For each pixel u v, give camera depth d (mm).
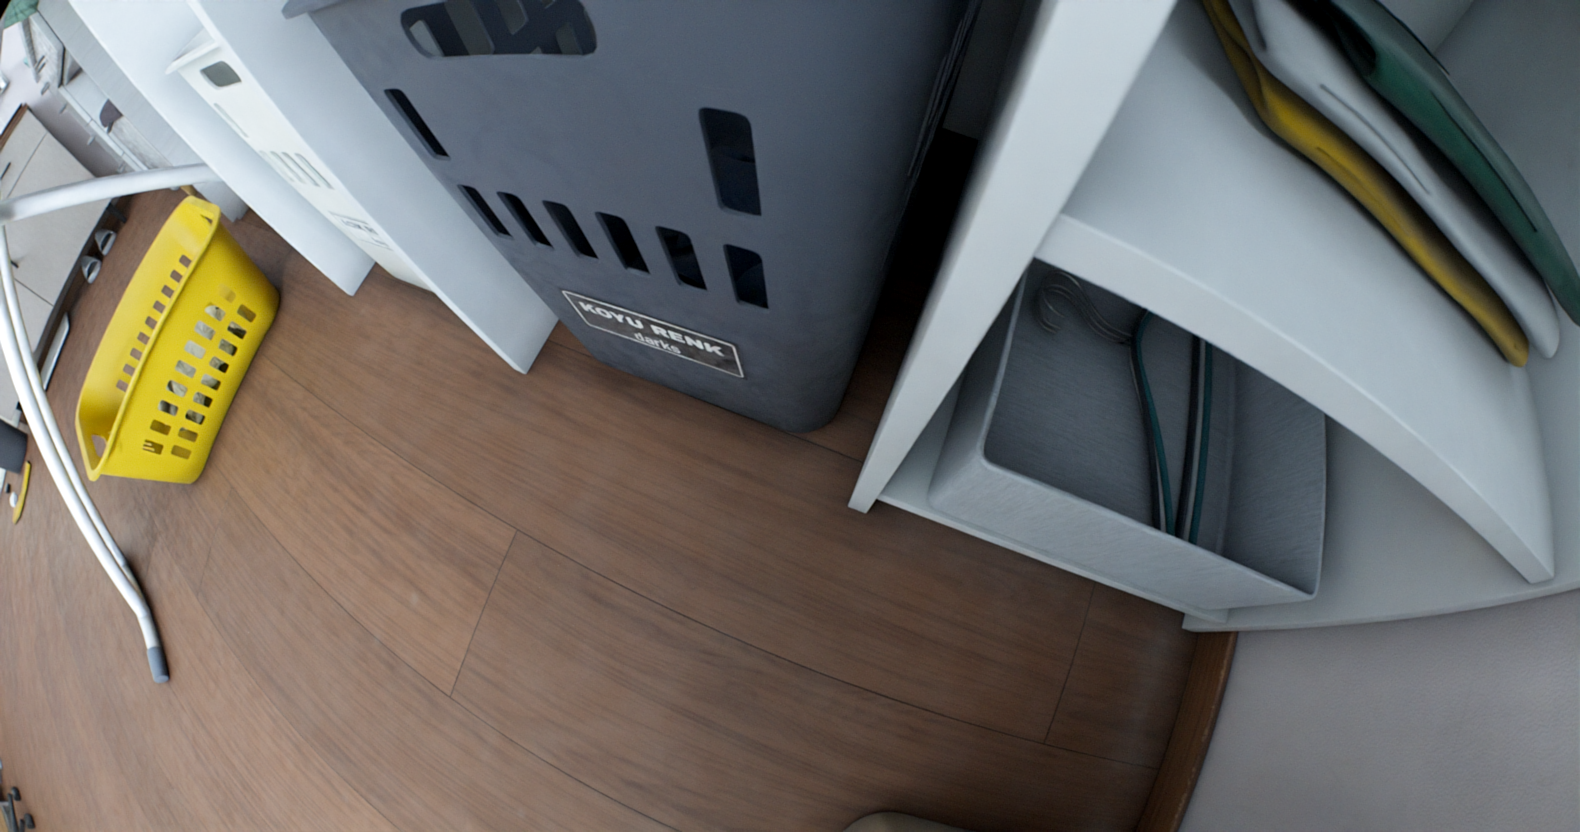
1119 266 114
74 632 327
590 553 459
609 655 429
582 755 398
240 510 455
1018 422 424
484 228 295
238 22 104
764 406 444
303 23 143
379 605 431
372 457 484
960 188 603
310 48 157
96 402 331
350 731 382
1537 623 82
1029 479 279
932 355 186
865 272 247
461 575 447
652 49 130
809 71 126
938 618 444
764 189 182
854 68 124
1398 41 101
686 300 300
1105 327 457
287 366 524
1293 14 97
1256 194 119
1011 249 122
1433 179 85
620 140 178
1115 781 387
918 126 169
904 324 537
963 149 590
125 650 352
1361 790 167
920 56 128
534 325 499
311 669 400
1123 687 418
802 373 349
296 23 138
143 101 291
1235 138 128
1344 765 194
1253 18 111
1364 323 105
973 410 335
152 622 372
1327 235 117
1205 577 297
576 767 393
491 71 151
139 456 335
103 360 336
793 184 175
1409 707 162
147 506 443
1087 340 452
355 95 204
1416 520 193
